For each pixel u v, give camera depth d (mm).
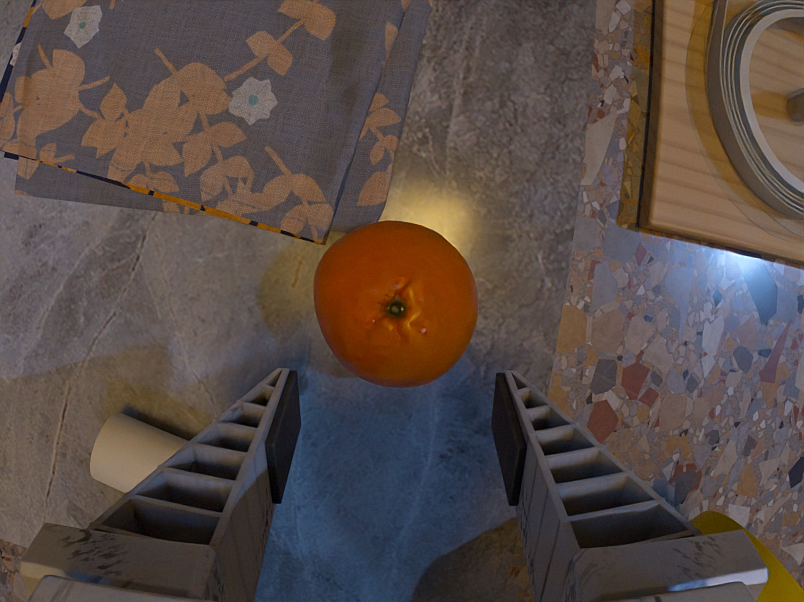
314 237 222
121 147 223
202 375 235
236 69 222
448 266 193
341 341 193
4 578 241
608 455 108
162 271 231
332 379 236
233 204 226
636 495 99
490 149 230
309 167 224
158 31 219
